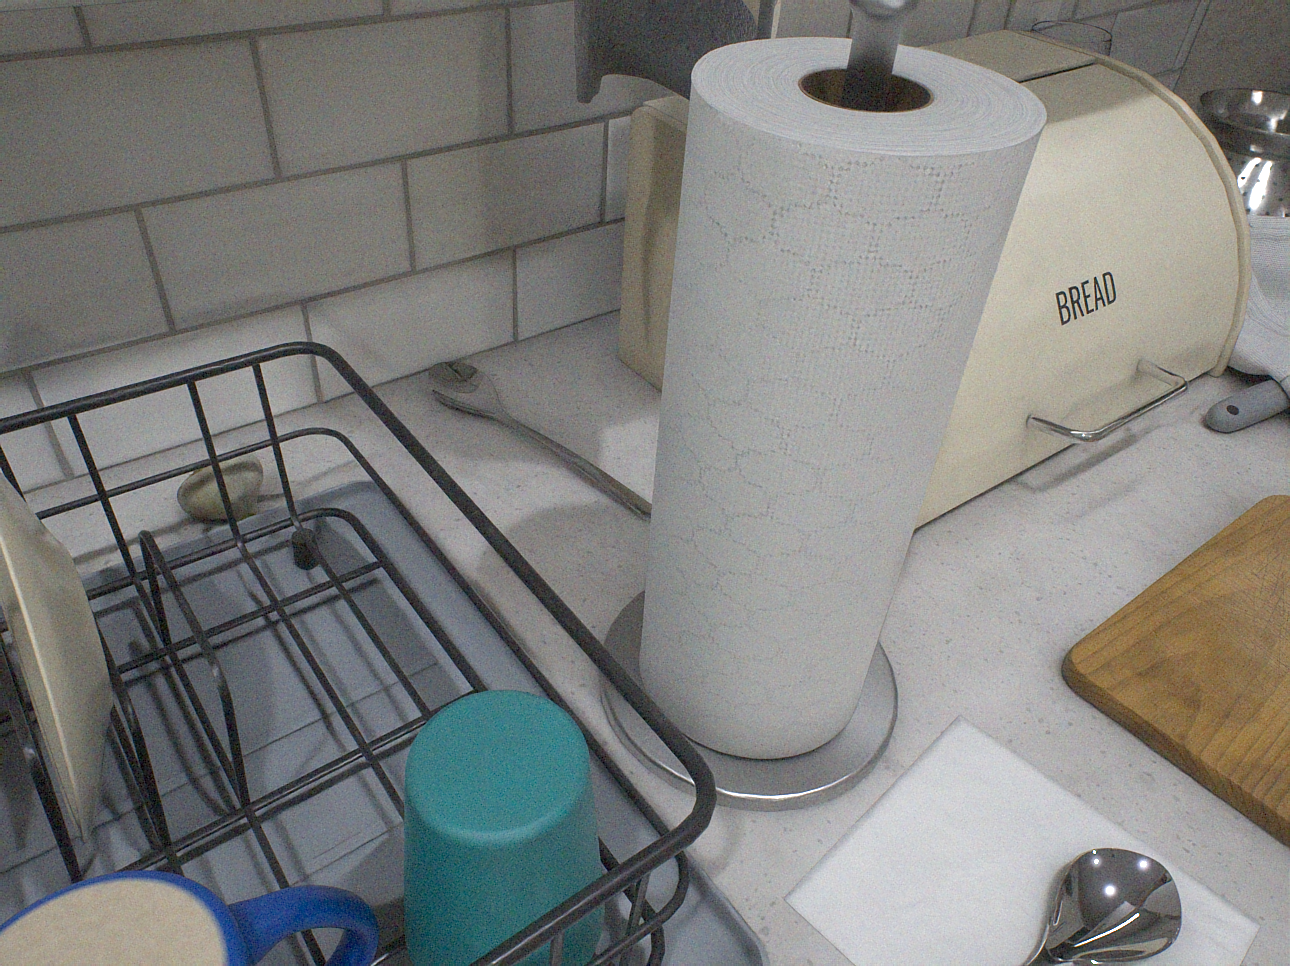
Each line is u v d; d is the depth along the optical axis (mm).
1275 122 881
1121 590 564
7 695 343
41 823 413
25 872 397
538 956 327
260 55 519
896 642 523
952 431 562
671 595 415
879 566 383
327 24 531
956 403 558
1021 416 599
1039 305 591
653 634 445
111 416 576
